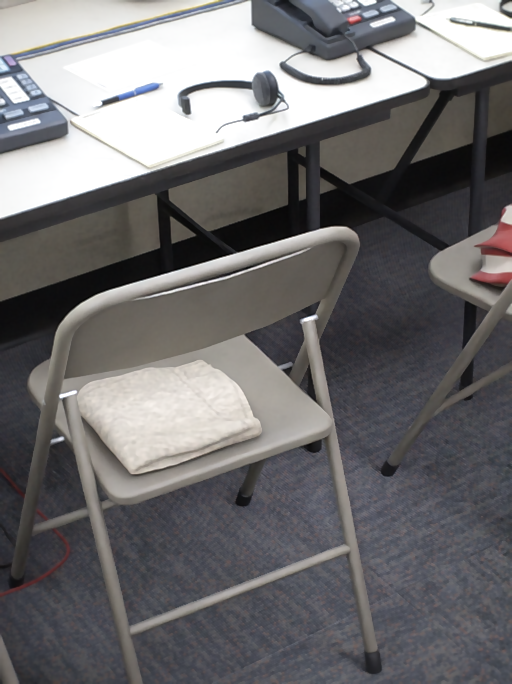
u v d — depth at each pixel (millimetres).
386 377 3244
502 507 2880
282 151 2564
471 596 2681
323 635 2610
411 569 2743
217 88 2649
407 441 2879
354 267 3625
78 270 3400
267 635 2613
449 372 2720
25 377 3276
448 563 2754
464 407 3148
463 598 2677
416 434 2858
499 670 2532
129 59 2760
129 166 2410
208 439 2288
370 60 2734
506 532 2820
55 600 2698
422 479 2955
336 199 3730
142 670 2552
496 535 2814
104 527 2287
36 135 2469
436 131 3822
